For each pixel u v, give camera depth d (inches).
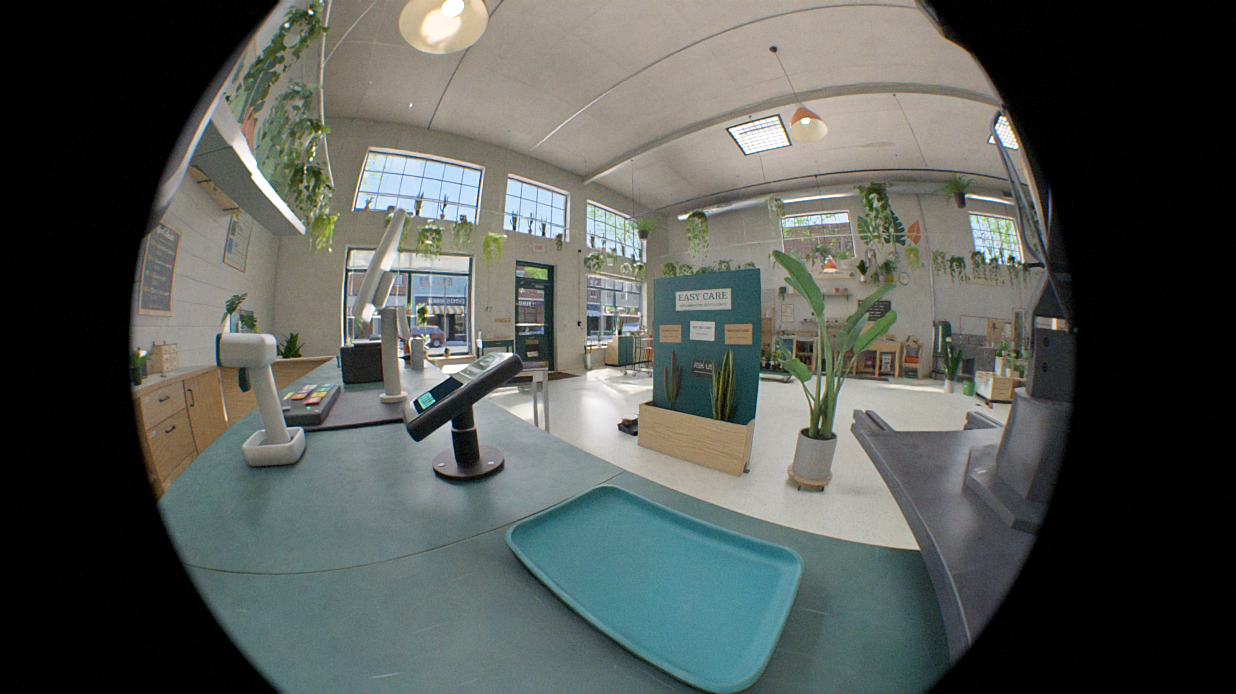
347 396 20.49
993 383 54.34
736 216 309.06
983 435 4.35
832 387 55.25
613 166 239.25
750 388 74.51
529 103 149.83
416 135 148.21
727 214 317.50
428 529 7.10
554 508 8.45
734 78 113.70
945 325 129.50
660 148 200.81
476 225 198.26
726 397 76.99
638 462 83.08
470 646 3.28
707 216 338.41
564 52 104.00
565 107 158.30
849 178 186.94
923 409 87.11
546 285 261.37
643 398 163.91
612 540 7.45
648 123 177.59
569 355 273.55
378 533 6.10
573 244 268.89
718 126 160.19
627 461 83.97
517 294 240.45
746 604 4.33
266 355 7.31
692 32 82.87
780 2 42.95
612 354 298.80
